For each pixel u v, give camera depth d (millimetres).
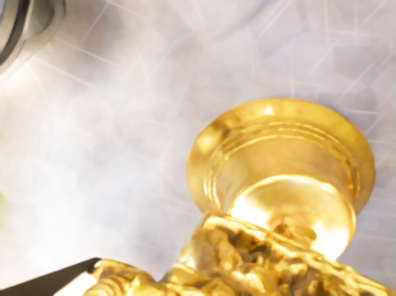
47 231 181
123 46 152
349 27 139
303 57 144
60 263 185
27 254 186
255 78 148
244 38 145
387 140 148
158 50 150
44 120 166
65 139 167
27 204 178
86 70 157
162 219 171
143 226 173
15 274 191
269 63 146
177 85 153
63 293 51
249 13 142
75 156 168
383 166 151
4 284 193
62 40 155
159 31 148
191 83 152
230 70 149
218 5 143
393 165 150
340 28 139
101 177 169
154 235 174
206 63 149
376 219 157
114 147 164
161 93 155
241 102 152
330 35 140
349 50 141
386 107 144
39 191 176
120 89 157
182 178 164
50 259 185
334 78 144
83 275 56
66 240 181
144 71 154
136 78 155
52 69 159
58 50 156
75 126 164
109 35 152
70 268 57
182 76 152
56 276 54
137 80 155
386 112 145
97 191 171
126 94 157
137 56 152
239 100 151
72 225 178
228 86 151
